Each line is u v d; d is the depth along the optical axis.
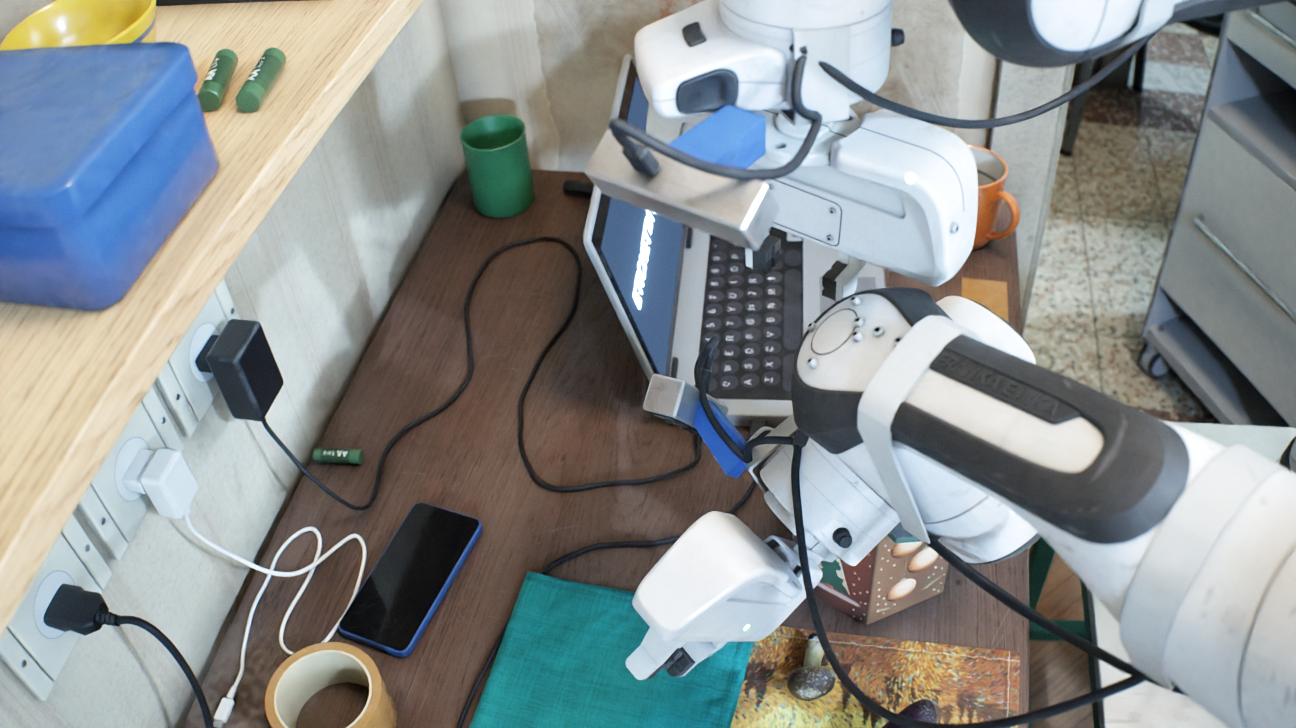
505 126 1.350
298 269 1.070
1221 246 1.732
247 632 0.952
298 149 0.588
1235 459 0.430
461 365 1.182
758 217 0.502
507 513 1.037
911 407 0.532
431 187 1.376
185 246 0.514
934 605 0.935
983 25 0.459
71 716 0.758
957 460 0.500
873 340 0.572
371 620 0.948
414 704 0.899
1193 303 1.882
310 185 1.075
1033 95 1.248
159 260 0.508
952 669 0.888
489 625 0.951
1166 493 0.424
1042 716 0.512
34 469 0.417
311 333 1.109
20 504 0.404
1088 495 0.439
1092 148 2.655
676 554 0.662
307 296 1.093
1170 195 2.508
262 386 0.913
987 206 1.211
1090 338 2.191
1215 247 1.782
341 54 0.637
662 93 0.547
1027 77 1.234
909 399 0.539
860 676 0.891
